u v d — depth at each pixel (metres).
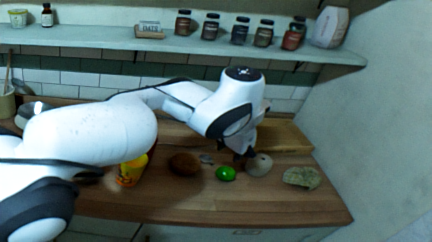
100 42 0.765
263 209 0.572
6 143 0.369
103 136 0.315
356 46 0.607
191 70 0.925
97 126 0.320
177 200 0.660
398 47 0.446
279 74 0.829
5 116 1.102
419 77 0.376
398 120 0.422
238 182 0.683
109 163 0.331
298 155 0.737
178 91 0.506
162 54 0.926
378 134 0.479
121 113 0.345
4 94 1.113
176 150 0.861
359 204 0.465
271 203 0.584
